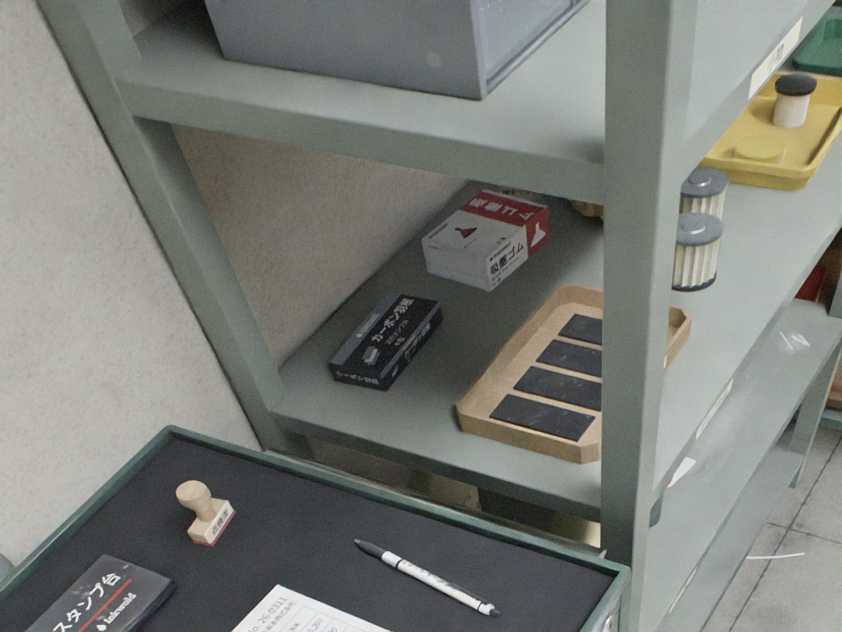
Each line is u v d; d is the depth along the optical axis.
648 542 1.350
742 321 1.020
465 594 0.771
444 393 1.000
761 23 0.643
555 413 0.958
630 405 0.745
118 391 0.870
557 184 0.594
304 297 1.040
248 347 0.935
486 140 0.594
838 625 1.805
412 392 1.005
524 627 0.759
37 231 0.728
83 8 0.639
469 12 0.569
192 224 0.804
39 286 0.751
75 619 0.784
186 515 0.858
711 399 0.960
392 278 1.115
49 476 0.844
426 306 1.036
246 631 0.781
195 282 0.856
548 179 0.594
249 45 0.660
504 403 0.972
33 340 0.768
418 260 1.129
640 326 0.666
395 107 0.625
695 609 1.716
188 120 0.685
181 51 0.695
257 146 0.884
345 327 1.073
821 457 2.039
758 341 1.014
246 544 0.833
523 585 0.782
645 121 0.529
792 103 1.178
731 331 1.013
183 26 0.717
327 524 0.837
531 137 0.591
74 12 0.640
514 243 1.072
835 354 1.639
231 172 0.870
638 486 0.836
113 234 0.789
